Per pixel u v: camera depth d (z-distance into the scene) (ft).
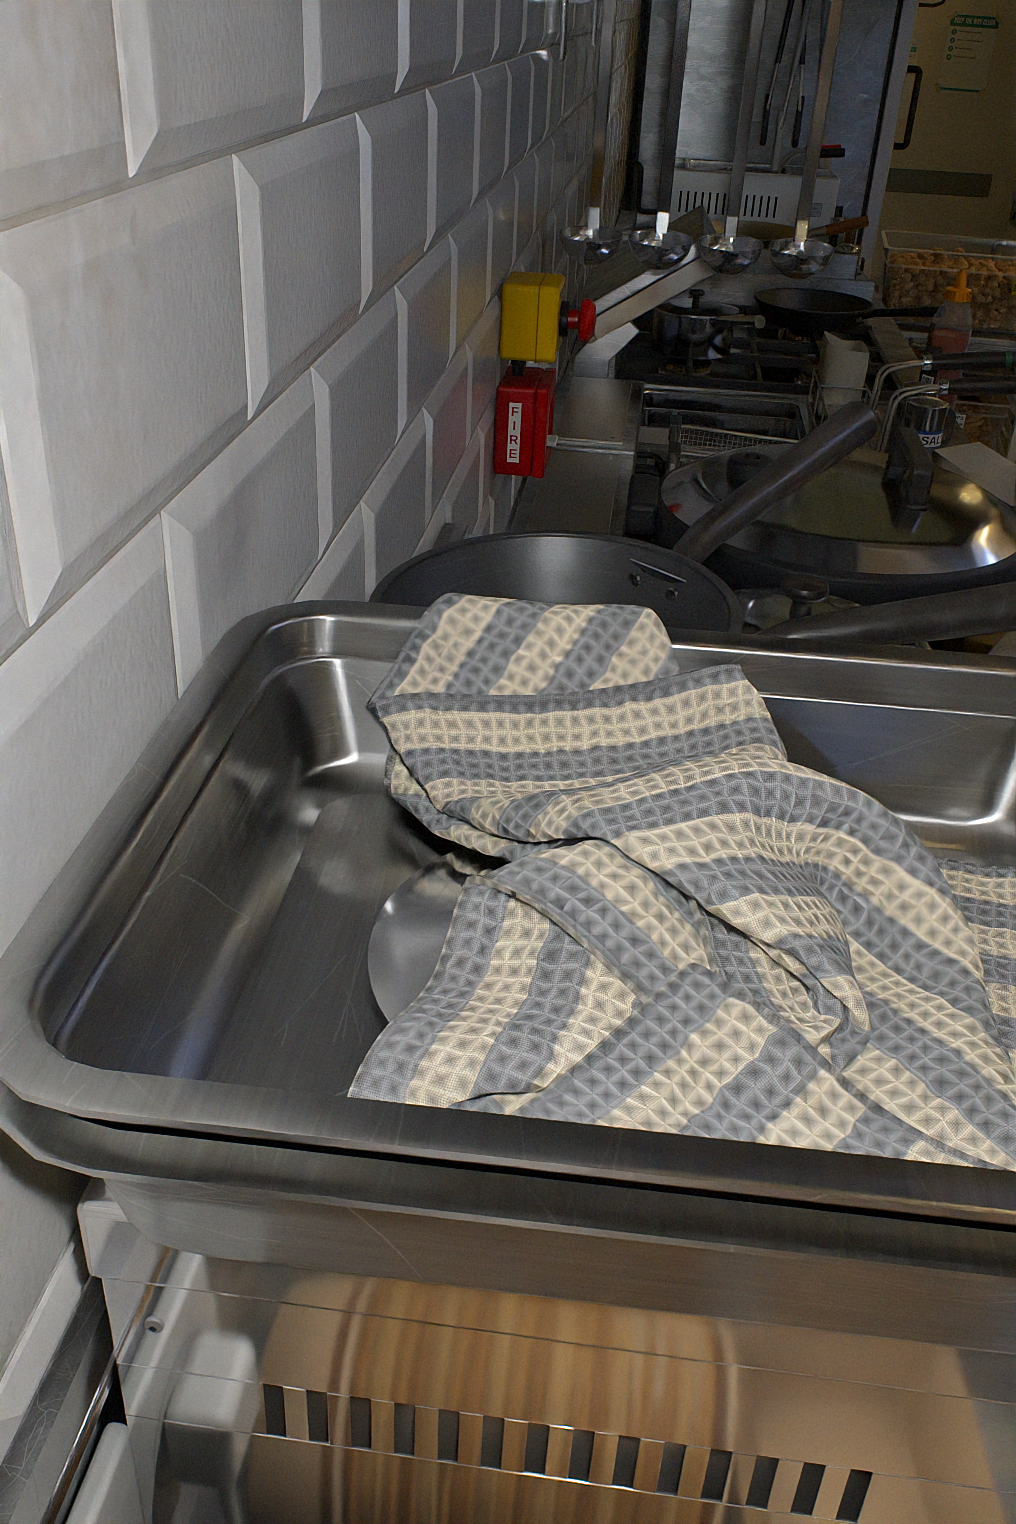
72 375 1.135
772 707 1.578
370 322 2.335
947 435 7.319
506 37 3.641
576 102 6.303
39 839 1.164
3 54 0.964
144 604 1.358
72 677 1.199
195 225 1.394
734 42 13.267
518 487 5.339
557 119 5.416
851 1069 1.210
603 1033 1.150
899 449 3.960
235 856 1.403
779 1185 0.852
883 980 1.310
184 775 1.285
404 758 1.553
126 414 1.261
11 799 1.102
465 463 3.751
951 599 1.913
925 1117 1.152
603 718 1.566
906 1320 1.003
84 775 1.249
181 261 1.364
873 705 1.567
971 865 1.536
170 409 1.376
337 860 1.504
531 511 5.150
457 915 1.270
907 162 19.774
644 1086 1.105
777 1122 1.102
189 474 1.492
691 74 13.460
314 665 1.604
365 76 2.077
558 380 7.121
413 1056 1.136
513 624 1.562
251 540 1.710
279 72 1.630
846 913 1.376
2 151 0.977
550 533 2.135
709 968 1.229
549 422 4.464
